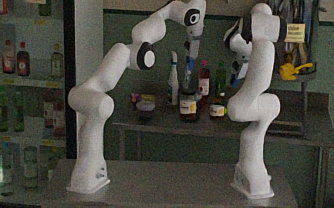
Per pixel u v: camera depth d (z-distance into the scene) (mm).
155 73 3753
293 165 3749
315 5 3198
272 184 2897
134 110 3480
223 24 3614
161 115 3411
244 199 2740
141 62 2880
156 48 3714
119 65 2836
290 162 3748
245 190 2802
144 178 2919
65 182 2852
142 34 2935
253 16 2678
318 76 3596
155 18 3008
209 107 3571
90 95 2746
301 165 3741
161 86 3752
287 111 3543
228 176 2968
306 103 3309
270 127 3267
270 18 2676
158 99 3689
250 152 2803
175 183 2876
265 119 2779
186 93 3257
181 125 3266
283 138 3138
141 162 3098
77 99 2783
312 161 3724
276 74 3263
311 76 3293
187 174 2976
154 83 3754
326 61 3567
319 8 3250
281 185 2889
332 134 3202
